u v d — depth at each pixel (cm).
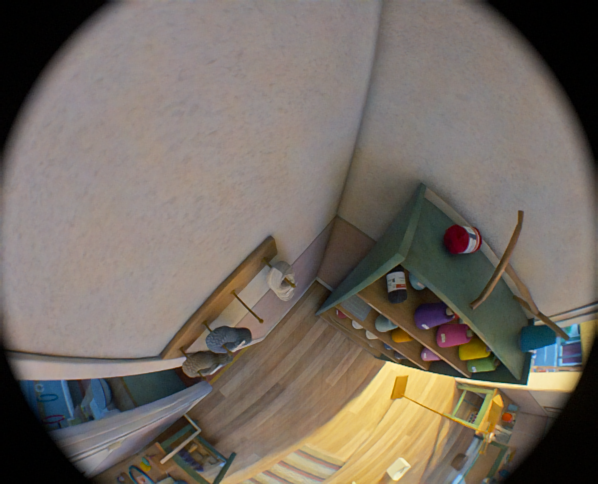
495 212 20.9
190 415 92.5
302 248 66.8
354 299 85.8
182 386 102.3
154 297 17.5
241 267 34.0
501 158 12.2
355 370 131.9
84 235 5.6
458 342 30.0
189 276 22.8
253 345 147.0
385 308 49.5
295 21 5.7
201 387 104.5
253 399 116.2
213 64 6.7
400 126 30.0
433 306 38.7
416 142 30.1
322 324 158.2
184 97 7.5
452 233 25.5
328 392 121.3
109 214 7.7
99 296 8.4
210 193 18.0
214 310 32.7
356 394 117.4
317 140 28.5
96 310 8.1
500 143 10.3
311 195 43.1
